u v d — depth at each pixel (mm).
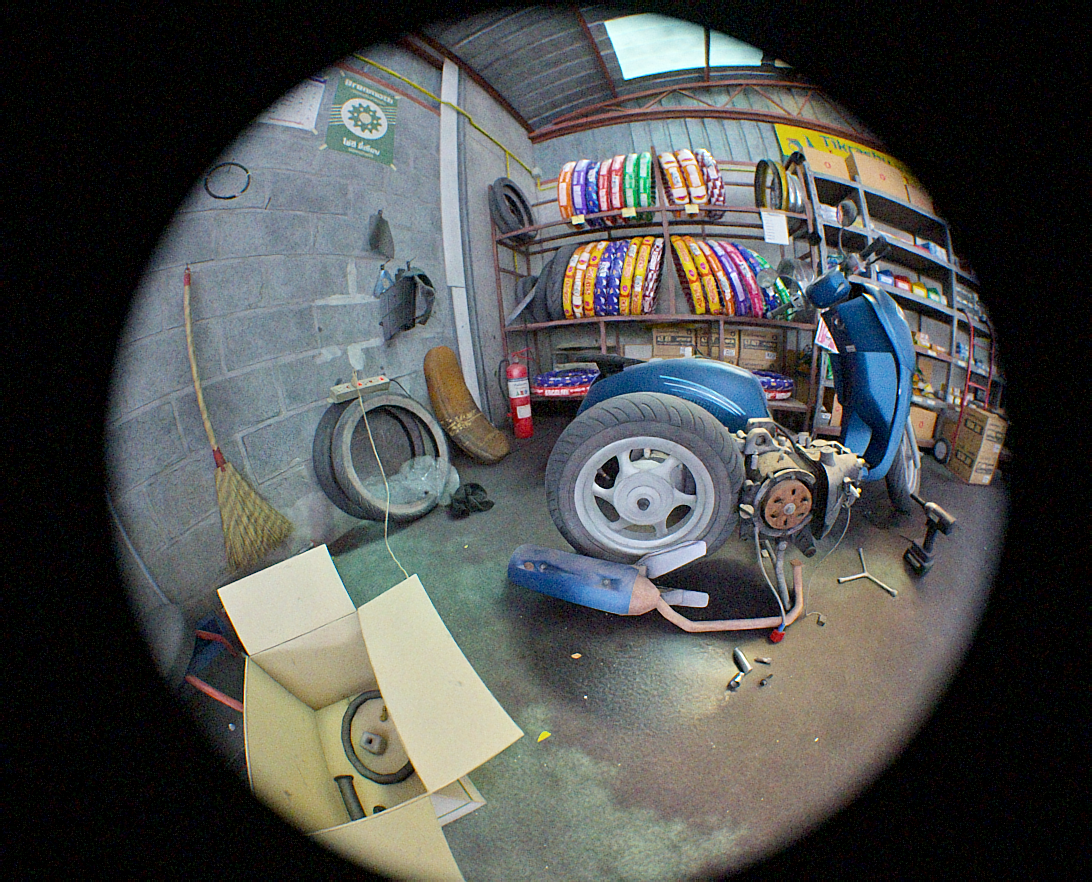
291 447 775
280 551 720
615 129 1622
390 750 306
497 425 2103
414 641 345
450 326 1521
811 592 544
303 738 232
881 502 769
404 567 831
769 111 867
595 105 1435
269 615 301
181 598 312
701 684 425
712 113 1168
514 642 583
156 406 276
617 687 458
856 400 699
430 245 1239
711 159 892
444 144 1025
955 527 435
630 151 1724
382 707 388
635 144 1659
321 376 863
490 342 1912
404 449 1320
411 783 252
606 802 241
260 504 632
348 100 397
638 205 1273
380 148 710
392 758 291
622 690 450
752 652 456
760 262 1084
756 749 261
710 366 900
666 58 738
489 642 583
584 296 1533
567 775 296
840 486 418
